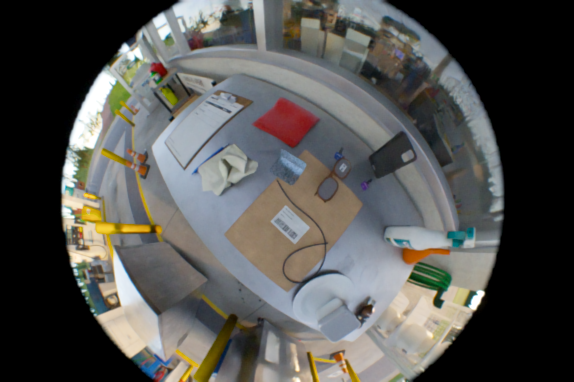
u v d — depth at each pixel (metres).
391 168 0.245
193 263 1.093
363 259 0.271
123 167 1.297
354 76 0.236
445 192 0.179
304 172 0.300
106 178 1.251
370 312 0.207
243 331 0.850
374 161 0.303
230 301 1.033
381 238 0.280
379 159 0.280
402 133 0.173
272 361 0.419
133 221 1.123
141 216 1.148
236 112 0.335
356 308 0.243
